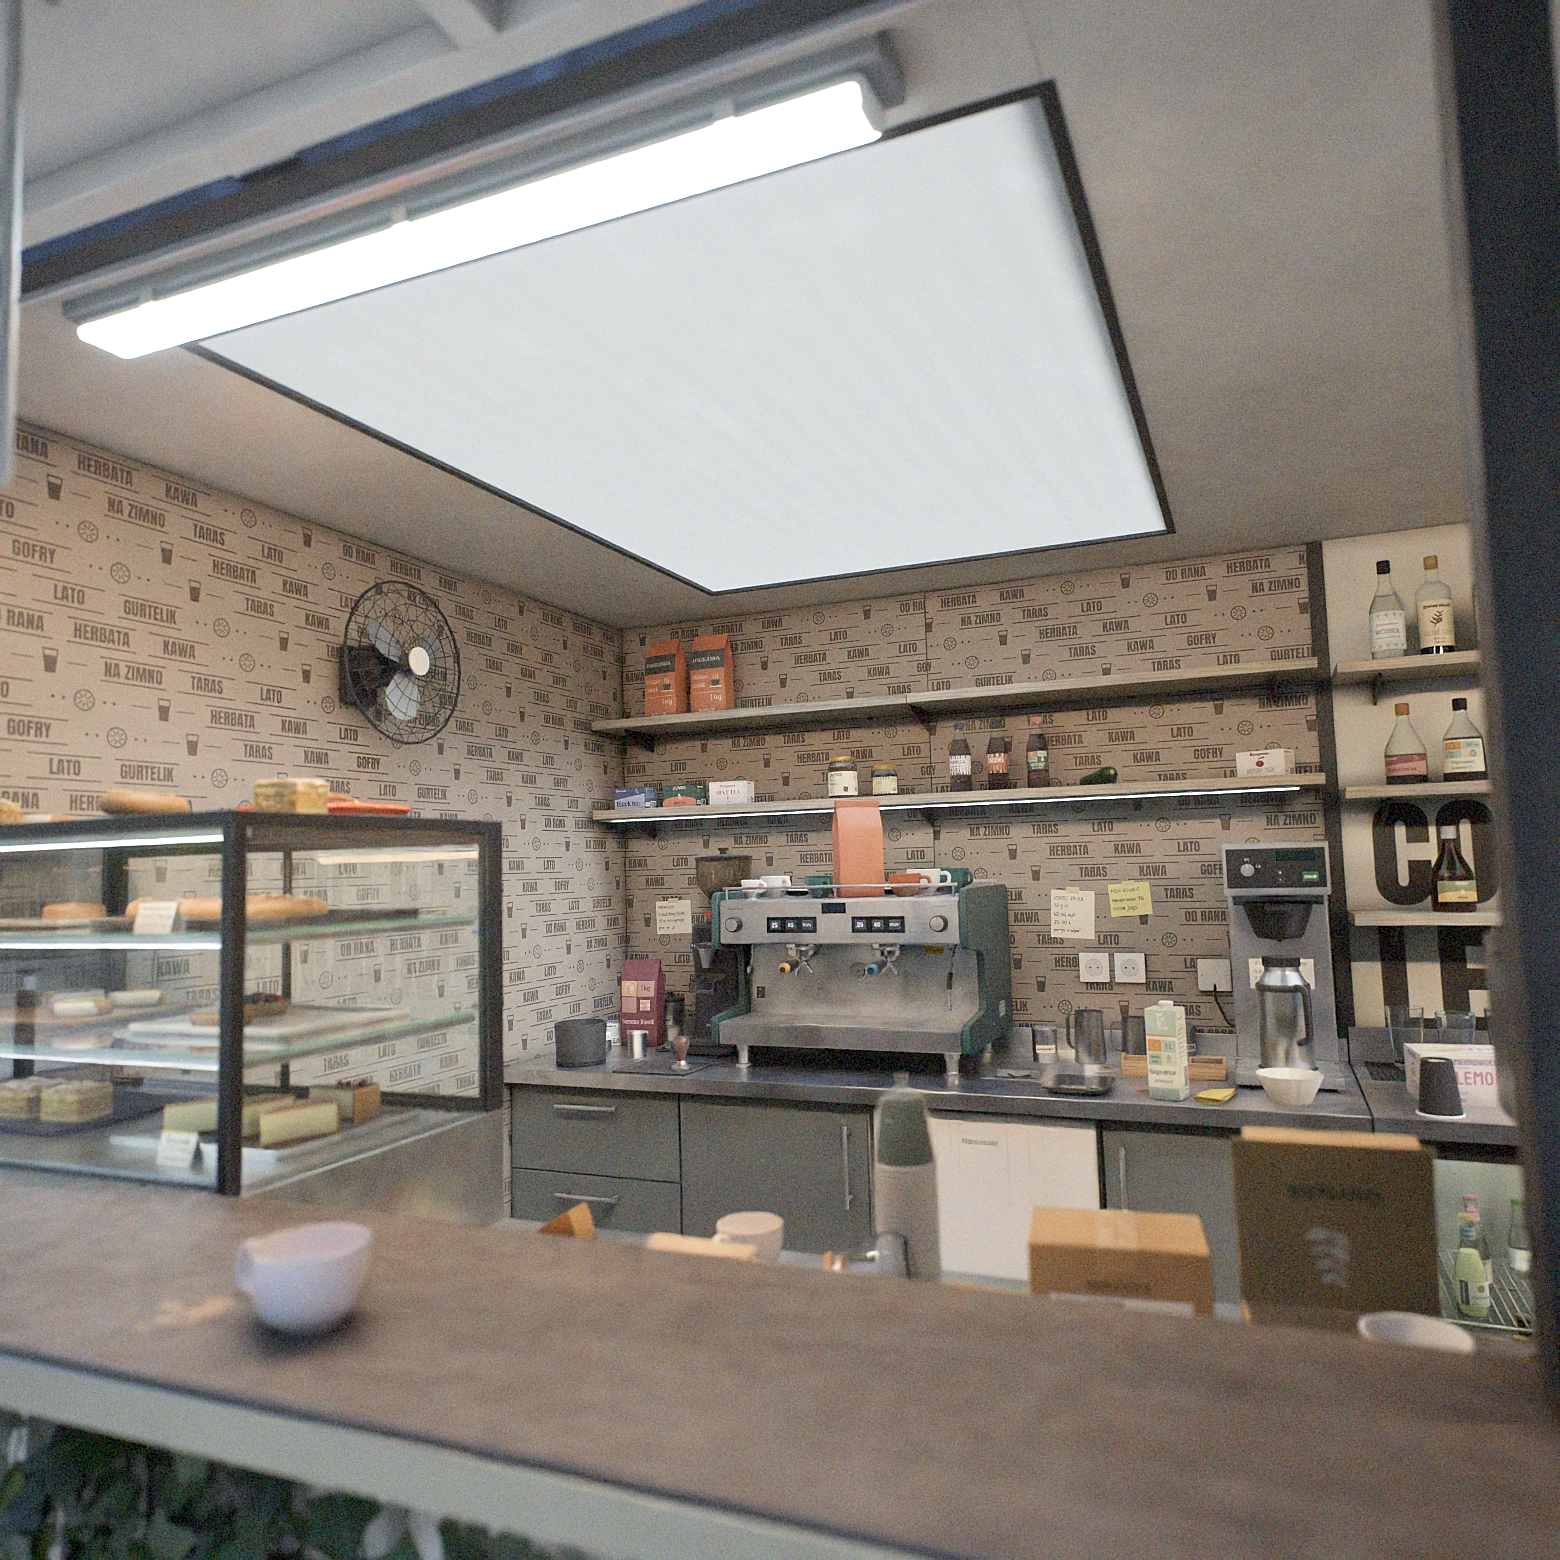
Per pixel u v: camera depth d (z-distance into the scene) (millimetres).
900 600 3584
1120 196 1465
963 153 1380
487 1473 696
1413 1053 2517
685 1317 893
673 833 3856
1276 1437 688
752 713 3500
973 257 1616
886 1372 788
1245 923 2907
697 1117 3018
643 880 3891
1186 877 3188
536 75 1089
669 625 3917
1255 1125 2441
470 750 3187
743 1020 3139
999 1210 2685
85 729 2147
